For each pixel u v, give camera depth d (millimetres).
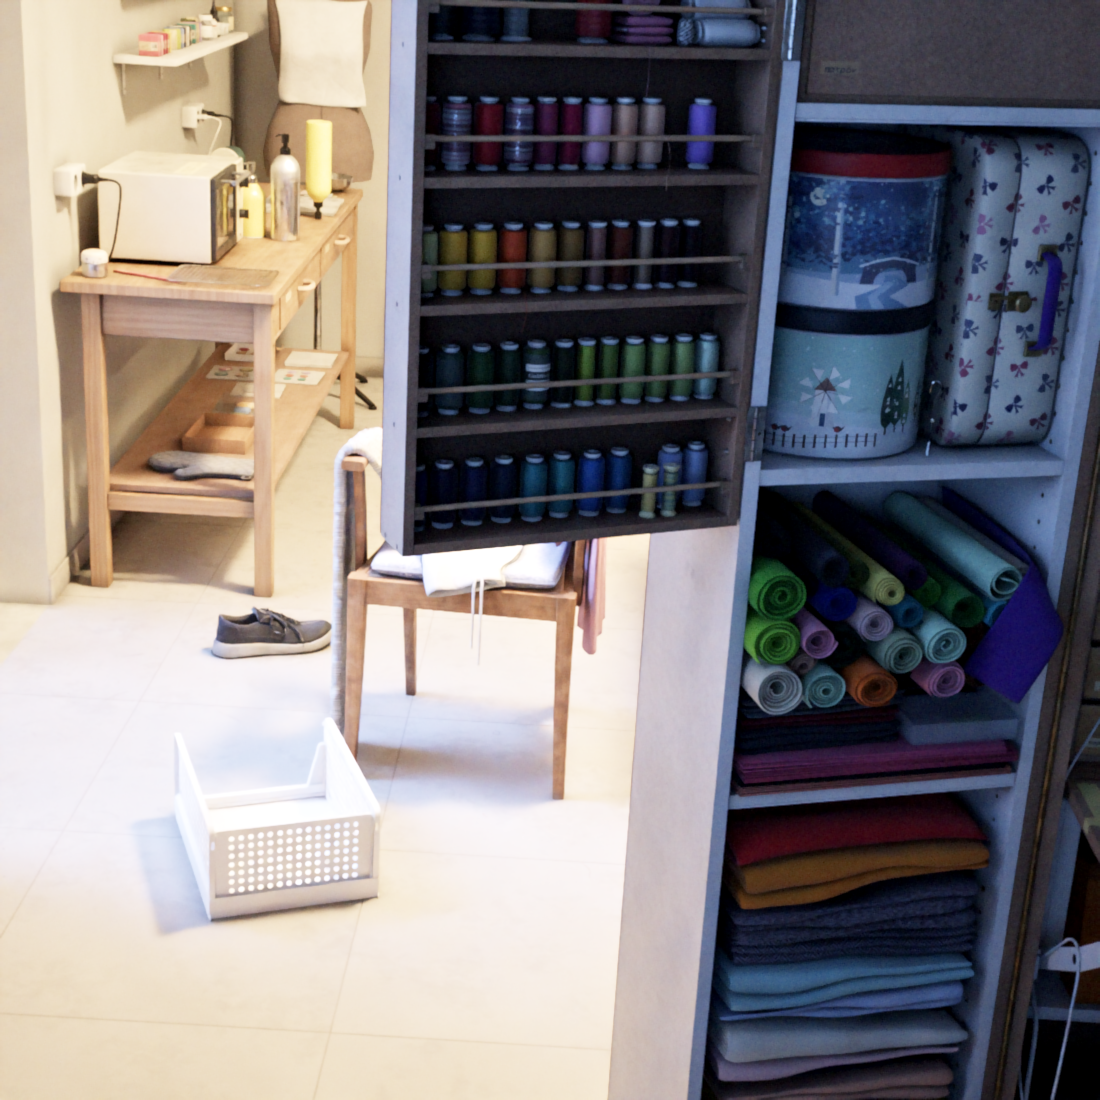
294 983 3070
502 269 1791
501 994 3071
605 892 3402
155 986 3041
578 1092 2832
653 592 2243
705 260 1835
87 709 4024
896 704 2158
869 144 1968
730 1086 2248
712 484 1928
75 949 3133
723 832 2085
